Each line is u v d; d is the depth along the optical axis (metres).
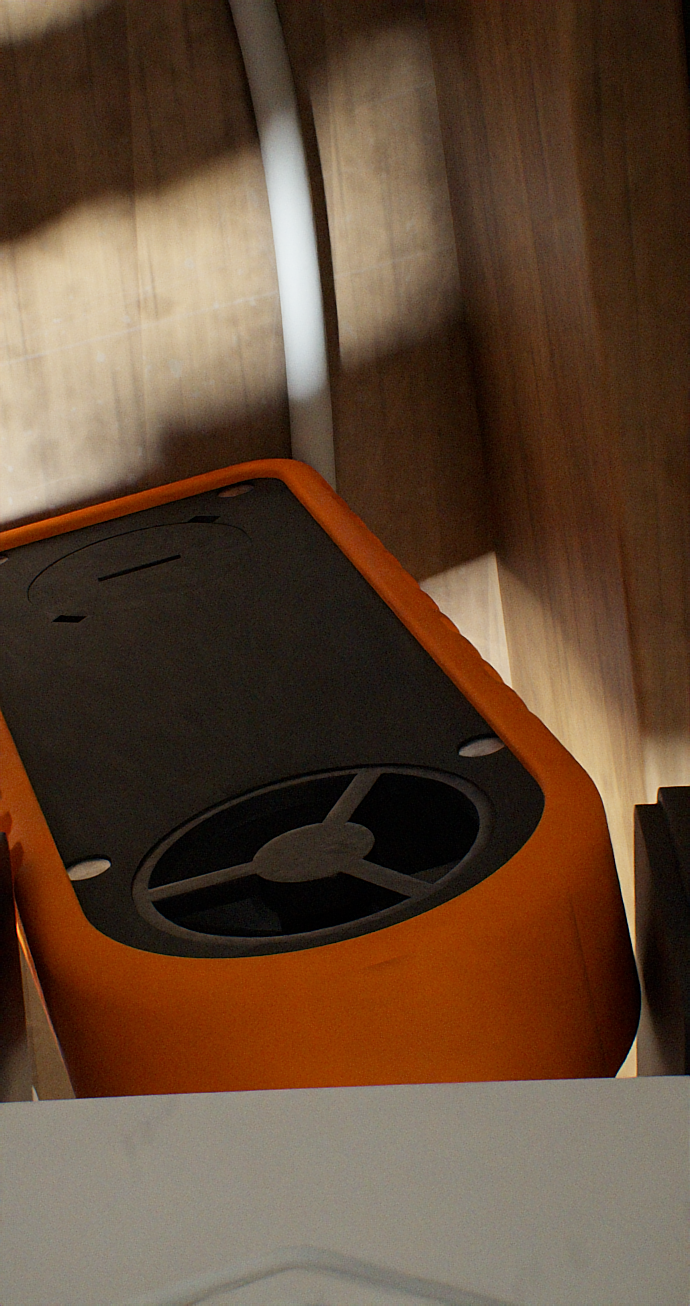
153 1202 0.157
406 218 0.321
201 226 0.315
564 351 0.289
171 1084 0.218
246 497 0.316
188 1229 0.154
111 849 0.241
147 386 0.320
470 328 0.323
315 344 0.318
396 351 0.325
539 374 0.300
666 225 0.275
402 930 0.214
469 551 0.335
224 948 0.220
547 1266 0.149
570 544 0.302
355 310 0.323
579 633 0.306
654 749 0.293
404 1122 0.164
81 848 0.243
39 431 0.319
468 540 0.335
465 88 0.303
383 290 0.323
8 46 0.304
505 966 0.215
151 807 0.247
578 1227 0.153
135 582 0.299
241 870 0.233
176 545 0.307
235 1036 0.214
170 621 0.286
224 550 0.302
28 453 0.319
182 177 0.313
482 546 0.336
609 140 0.271
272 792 0.245
